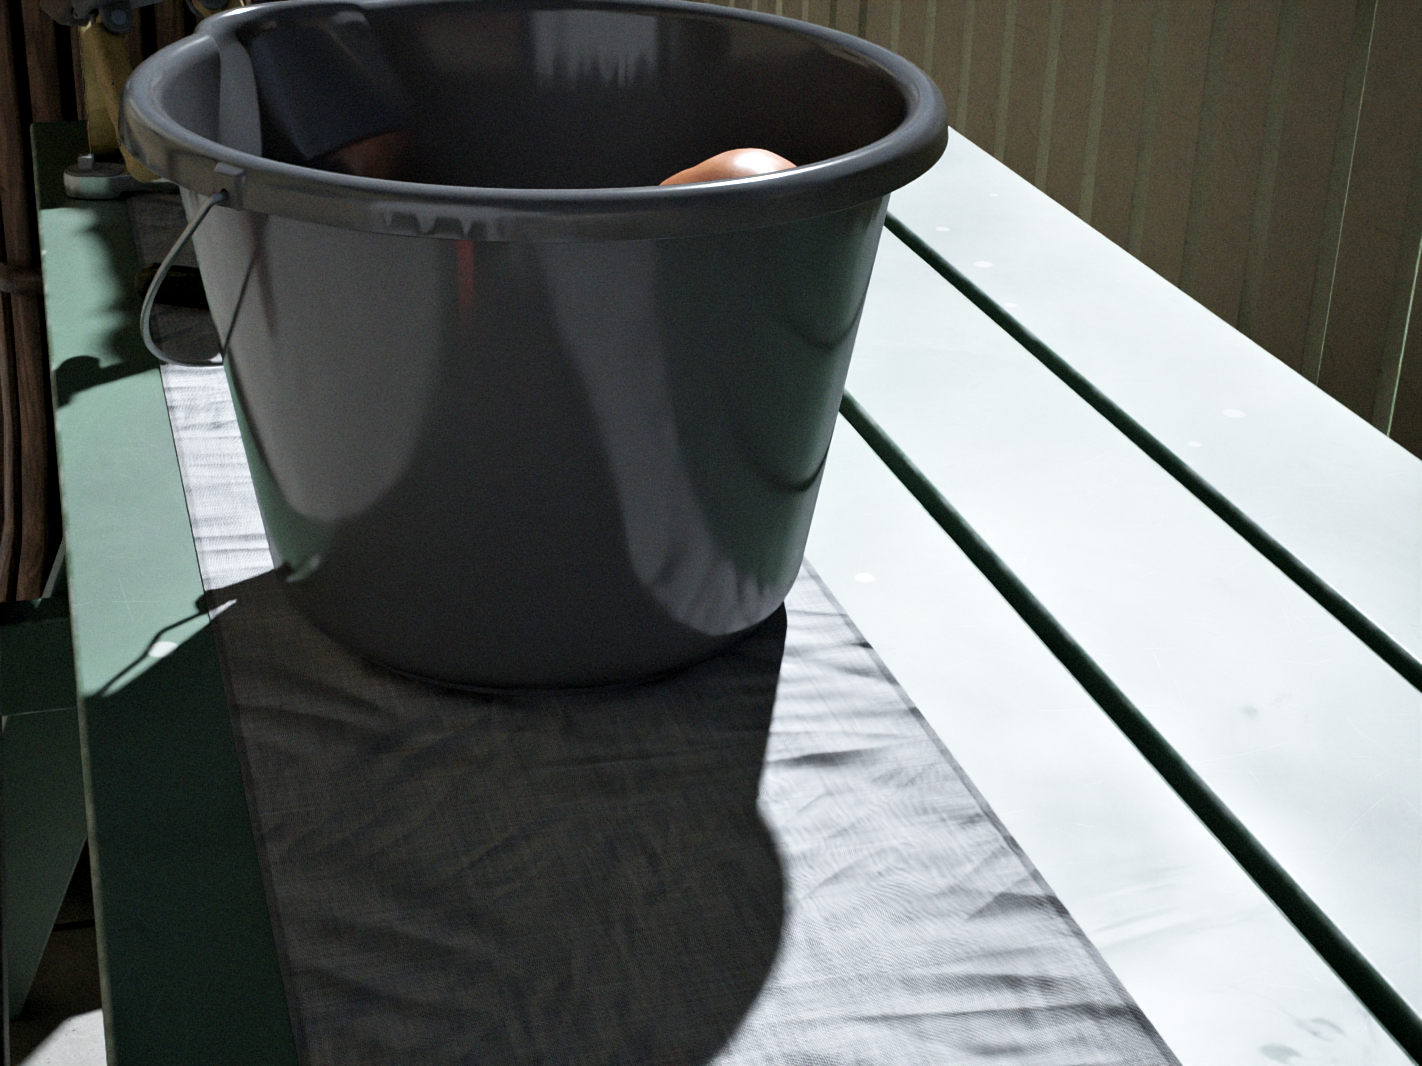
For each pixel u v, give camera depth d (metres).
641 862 0.855
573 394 0.864
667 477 0.900
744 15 1.079
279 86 1.060
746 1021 0.770
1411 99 1.933
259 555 1.081
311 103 1.070
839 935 0.817
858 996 0.784
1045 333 1.397
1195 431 1.261
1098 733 0.955
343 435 0.895
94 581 1.054
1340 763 0.939
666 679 0.984
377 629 0.947
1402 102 1.946
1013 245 1.554
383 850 0.857
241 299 0.897
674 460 0.897
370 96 1.086
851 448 1.224
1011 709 0.972
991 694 0.983
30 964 1.869
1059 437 1.247
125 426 1.220
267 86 1.055
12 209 1.948
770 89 1.073
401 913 0.821
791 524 0.977
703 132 1.099
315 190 0.814
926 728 0.953
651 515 0.907
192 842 0.860
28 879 1.835
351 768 0.910
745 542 0.948
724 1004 0.778
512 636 0.929
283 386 0.903
